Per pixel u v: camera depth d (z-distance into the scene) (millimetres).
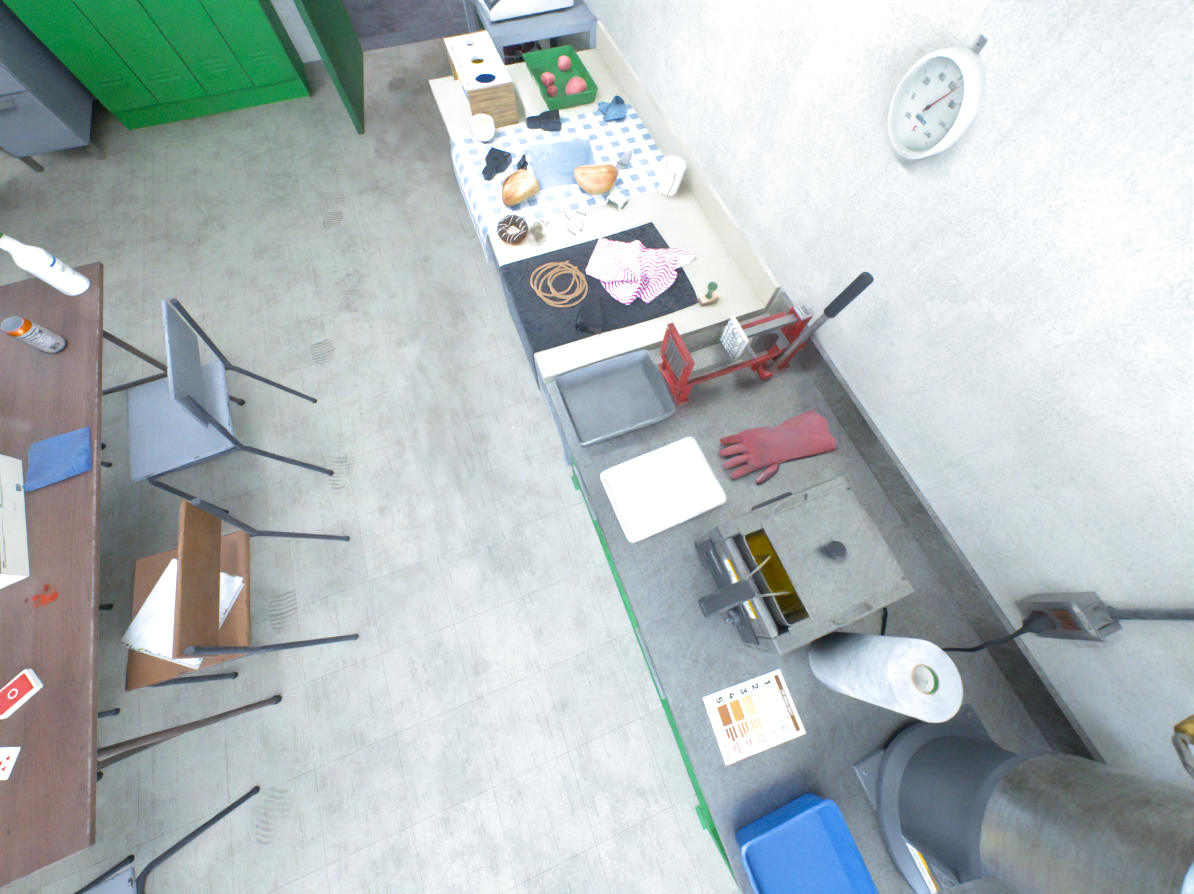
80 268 1525
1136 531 670
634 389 1214
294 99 3059
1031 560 838
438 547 1908
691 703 927
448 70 3236
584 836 1539
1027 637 899
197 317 2336
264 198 2685
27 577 1135
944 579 1030
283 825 1528
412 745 1628
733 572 858
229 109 2983
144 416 1613
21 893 1443
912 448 1014
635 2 1486
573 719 1674
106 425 2085
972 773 739
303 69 3154
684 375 1051
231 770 1584
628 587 1014
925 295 862
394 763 1606
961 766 765
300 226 2605
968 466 897
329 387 2195
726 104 1225
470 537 1928
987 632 966
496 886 1481
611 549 1046
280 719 1649
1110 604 736
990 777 680
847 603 804
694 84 1331
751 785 875
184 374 1398
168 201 2654
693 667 954
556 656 1756
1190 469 592
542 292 1318
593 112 1680
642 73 1597
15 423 1298
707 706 925
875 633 990
